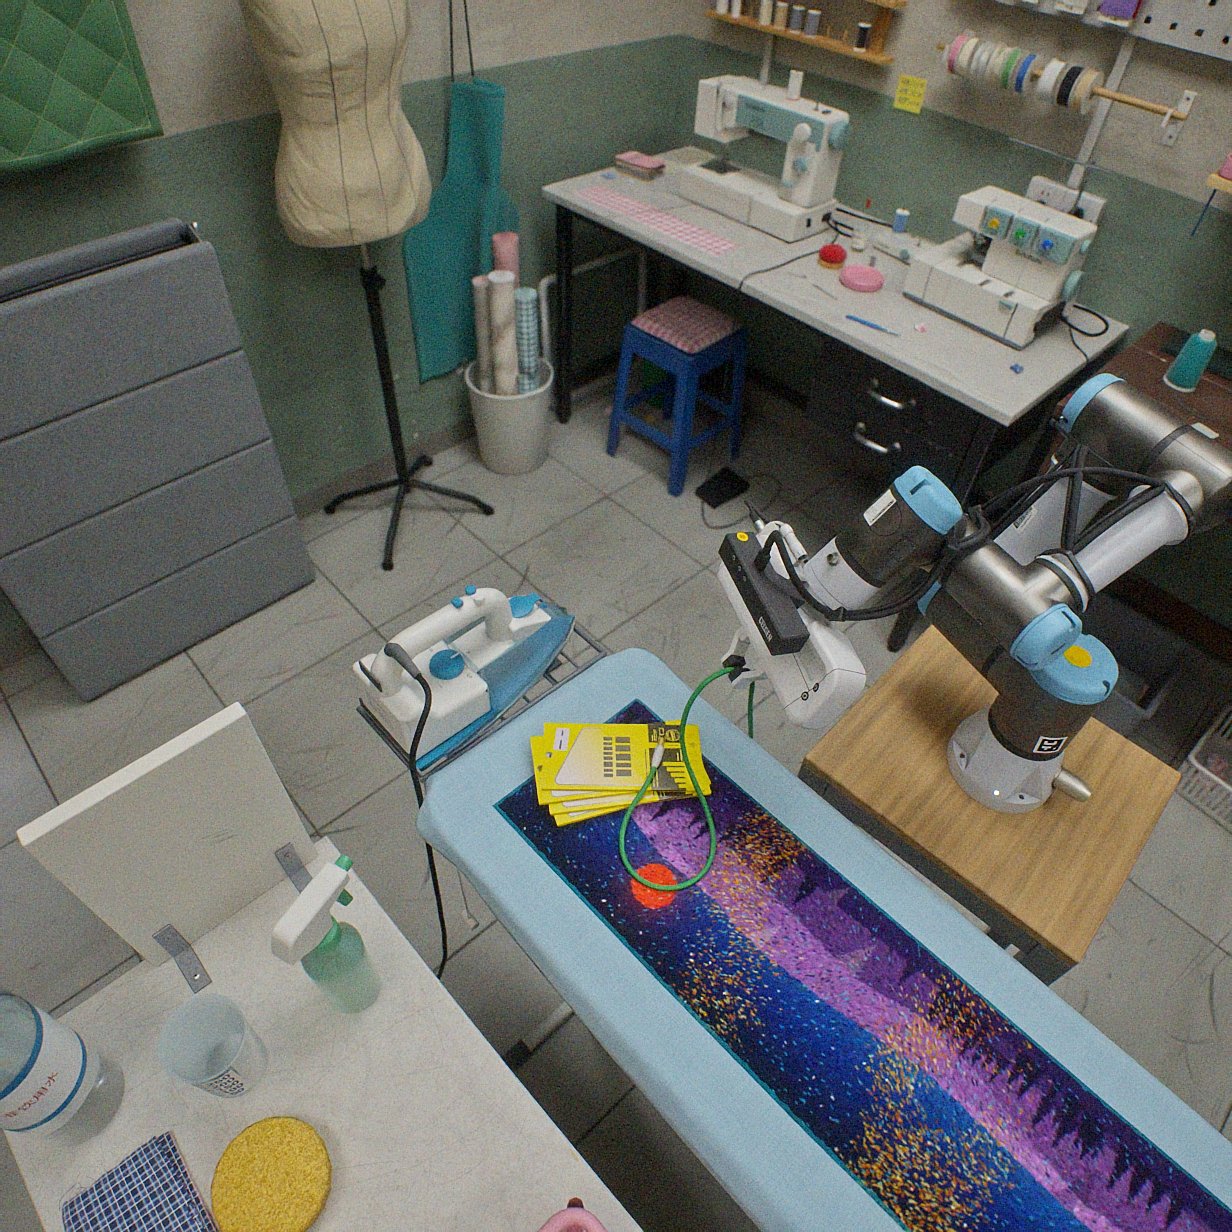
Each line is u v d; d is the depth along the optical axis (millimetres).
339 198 1606
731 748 952
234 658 2010
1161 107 1503
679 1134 705
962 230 1995
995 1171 670
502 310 2138
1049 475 716
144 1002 803
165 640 1945
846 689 735
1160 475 717
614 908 818
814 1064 726
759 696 2011
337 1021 805
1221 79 1469
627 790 883
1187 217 1627
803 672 757
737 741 956
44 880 1601
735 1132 685
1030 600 693
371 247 2020
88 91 1360
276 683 1966
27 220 1473
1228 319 1664
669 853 861
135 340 1521
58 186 1477
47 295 1376
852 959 792
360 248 1807
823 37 1975
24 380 1420
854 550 721
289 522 2019
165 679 1956
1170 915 1664
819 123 1812
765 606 710
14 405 1430
